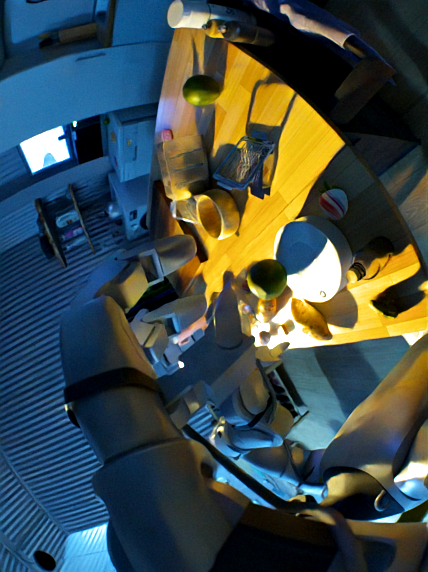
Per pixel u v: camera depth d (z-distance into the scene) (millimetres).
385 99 643
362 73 176
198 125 496
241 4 242
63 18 531
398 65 474
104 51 747
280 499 75
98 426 71
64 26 600
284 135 327
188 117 510
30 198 1722
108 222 2808
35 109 830
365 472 160
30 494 1468
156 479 55
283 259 416
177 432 86
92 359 84
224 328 126
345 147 258
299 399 2590
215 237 576
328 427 2252
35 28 472
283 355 2491
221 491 56
